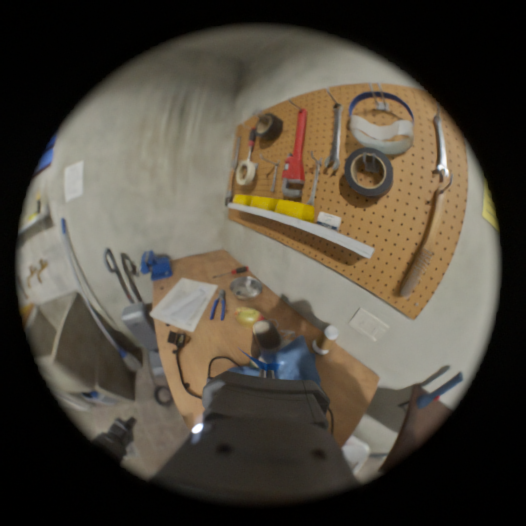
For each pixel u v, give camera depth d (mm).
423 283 157
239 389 81
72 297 302
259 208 448
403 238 189
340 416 174
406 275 195
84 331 319
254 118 413
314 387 83
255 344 256
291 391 81
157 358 812
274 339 243
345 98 132
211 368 306
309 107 226
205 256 896
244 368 308
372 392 209
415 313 173
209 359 330
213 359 328
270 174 463
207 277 692
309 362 293
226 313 503
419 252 152
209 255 915
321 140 264
